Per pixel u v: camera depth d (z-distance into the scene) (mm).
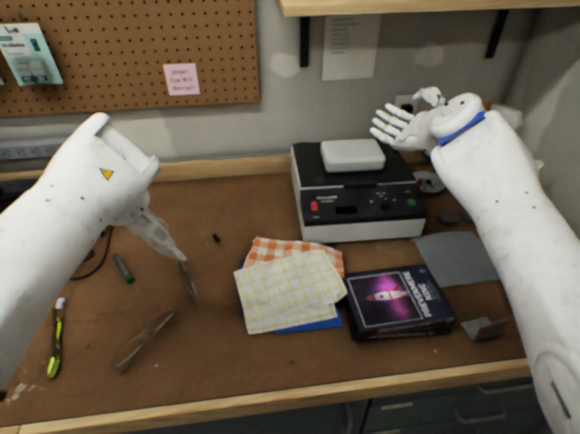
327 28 912
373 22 917
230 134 1062
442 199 1035
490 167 431
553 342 300
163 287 802
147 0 808
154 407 612
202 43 878
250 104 1013
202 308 760
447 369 659
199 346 695
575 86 865
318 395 628
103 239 917
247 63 920
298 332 716
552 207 384
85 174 386
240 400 619
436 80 1039
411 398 799
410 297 727
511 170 416
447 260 858
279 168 1129
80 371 658
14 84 881
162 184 1096
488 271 831
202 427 755
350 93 1031
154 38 858
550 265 336
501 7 696
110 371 658
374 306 711
